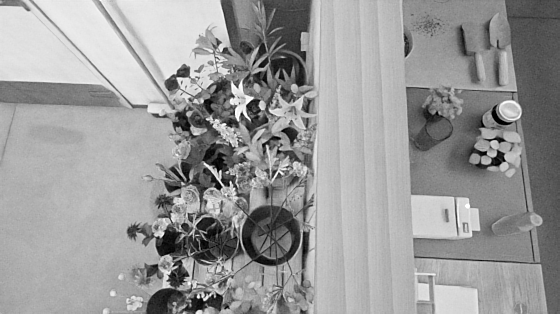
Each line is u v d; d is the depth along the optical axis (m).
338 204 0.721
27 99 2.306
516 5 2.522
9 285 2.079
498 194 1.271
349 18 0.836
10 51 1.762
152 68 1.869
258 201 1.551
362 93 0.785
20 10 1.458
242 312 1.124
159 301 1.714
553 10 2.506
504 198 1.267
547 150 2.238
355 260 0.692
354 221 0.711
